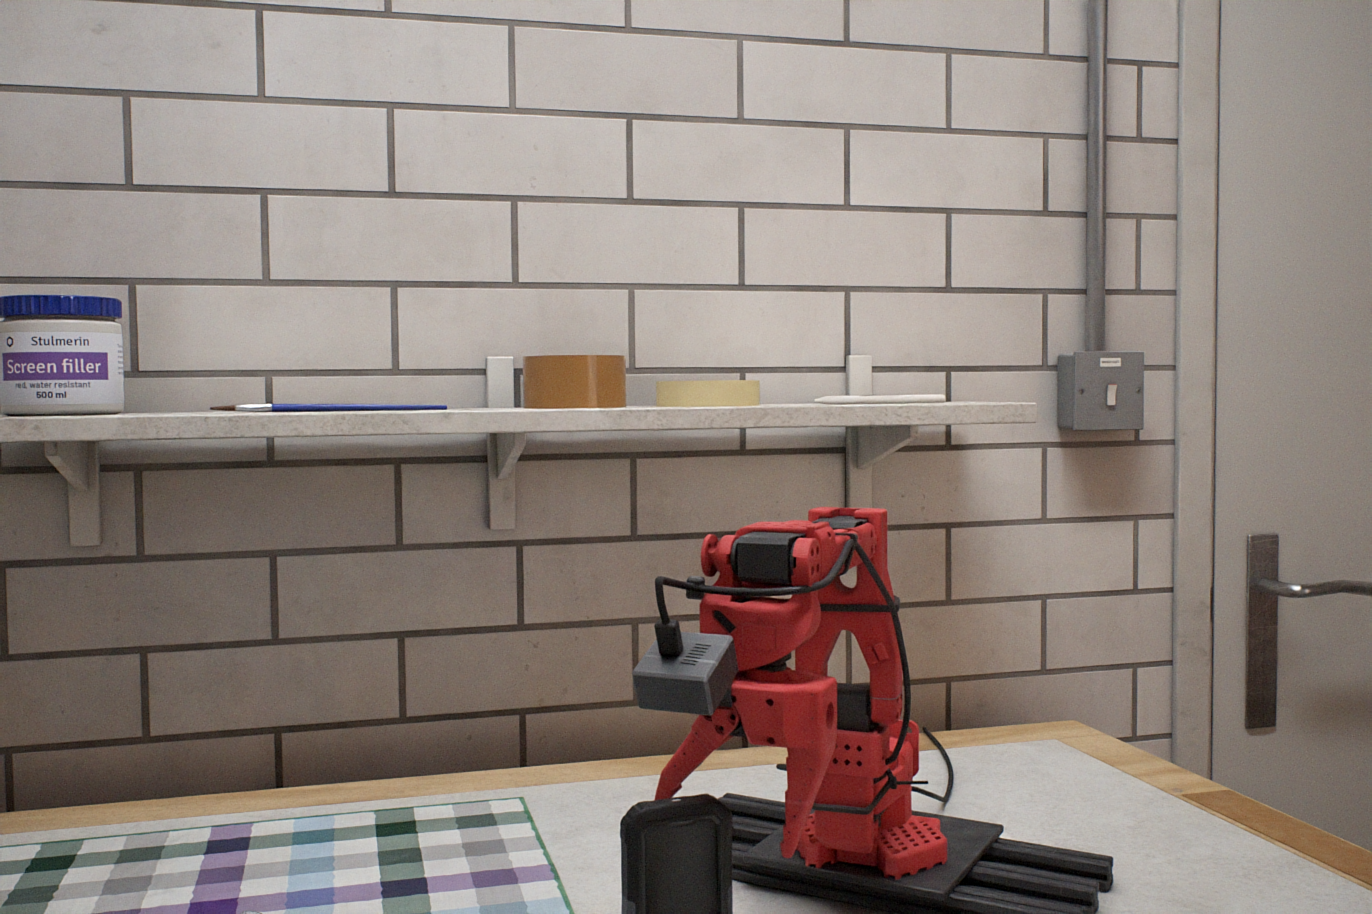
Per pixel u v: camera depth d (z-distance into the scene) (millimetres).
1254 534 1490
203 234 1177
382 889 913
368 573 1231
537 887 914
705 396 1173
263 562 1205
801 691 680
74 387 1037
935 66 1358
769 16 1307
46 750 1165
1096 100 1386
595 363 1145
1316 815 1535
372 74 1209
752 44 1304
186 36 1165
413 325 1230
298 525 1212
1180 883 912
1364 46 1499
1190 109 1428
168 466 1179
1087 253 1405
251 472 1199
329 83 1199
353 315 1216
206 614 1195
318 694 1225
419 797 1121
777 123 1315
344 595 1226
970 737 1294
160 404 1175
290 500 1209
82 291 1153
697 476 1312
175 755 1194
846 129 1335
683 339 1301
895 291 1358
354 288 1215
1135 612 1454
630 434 1291
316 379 1210
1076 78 1401
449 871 946
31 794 1163
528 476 1267
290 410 1089
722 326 1311
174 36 1163
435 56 1223
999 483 1401
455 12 1226
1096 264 1395
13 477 1146
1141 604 1456
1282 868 938
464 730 1263
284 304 1199
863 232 1346
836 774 846
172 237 1171
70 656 1166
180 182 1170
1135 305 1434
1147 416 1445
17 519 1149
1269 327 1484
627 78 1272
